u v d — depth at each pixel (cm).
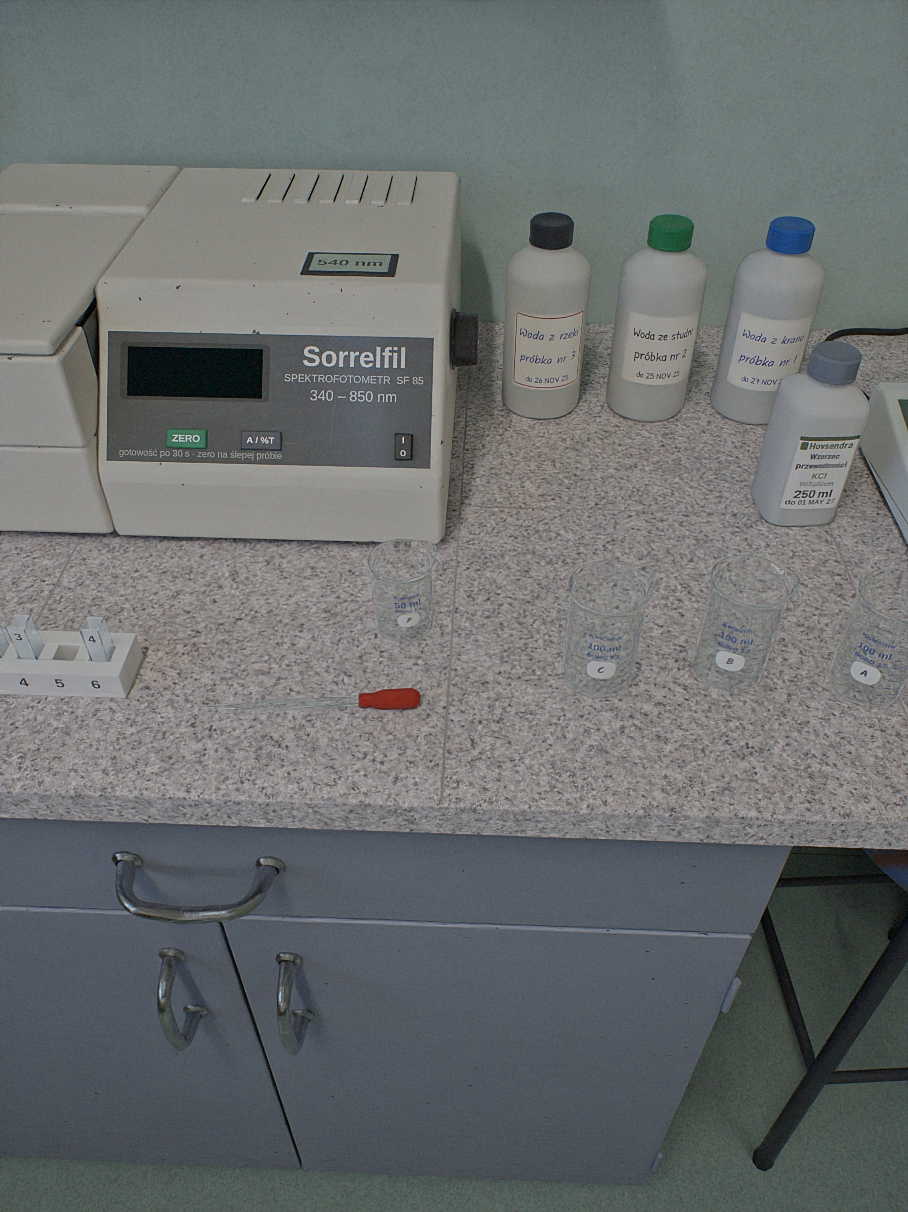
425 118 89.4
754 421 86.8
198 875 66.2
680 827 56.6
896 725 60.8
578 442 85.1
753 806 56.1
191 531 72.9
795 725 60.7
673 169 91.6
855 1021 98.4
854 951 140.5
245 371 68.8
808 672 64.2
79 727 60.4
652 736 60.0
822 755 58.9
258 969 75.6
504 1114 95.0
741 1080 126.9
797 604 69.2
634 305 80.8
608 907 67.0
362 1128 99.3
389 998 78.2
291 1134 103.0
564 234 78.0
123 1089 94.5
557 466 82.3
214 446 69.1
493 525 76.1
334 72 87.0
